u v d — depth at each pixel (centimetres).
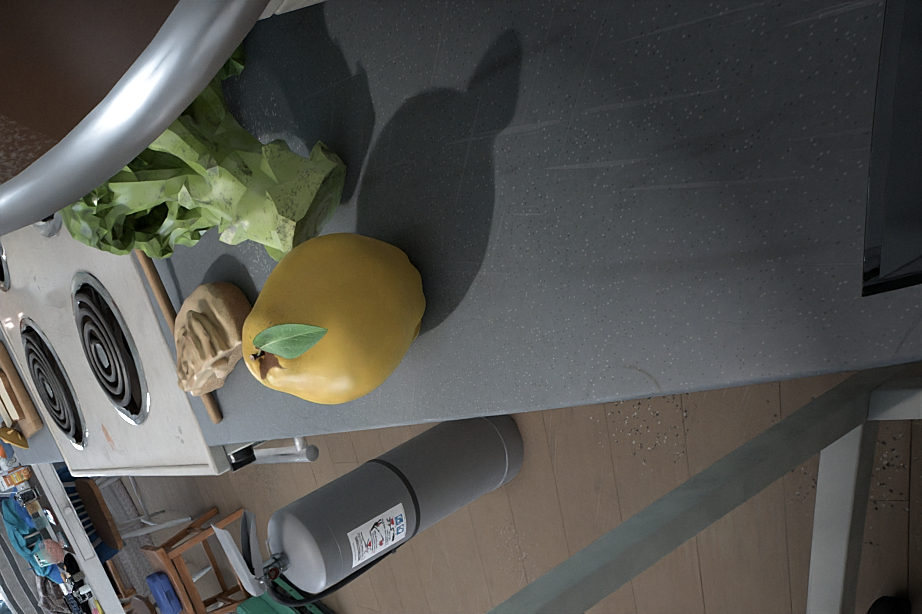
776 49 22.3
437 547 194.7
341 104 36.7
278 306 34.7
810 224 23.3
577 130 27.7
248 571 133.6
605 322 30.2
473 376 37.9
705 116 24.3
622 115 26.2
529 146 29.5
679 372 28.7
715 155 24.5
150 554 300.8
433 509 144.0
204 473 78.8
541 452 147.3
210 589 400.2
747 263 25.1
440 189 34.0
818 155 22.5
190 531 313.5
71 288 86.5
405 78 32.9
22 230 92.7
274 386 37.0
